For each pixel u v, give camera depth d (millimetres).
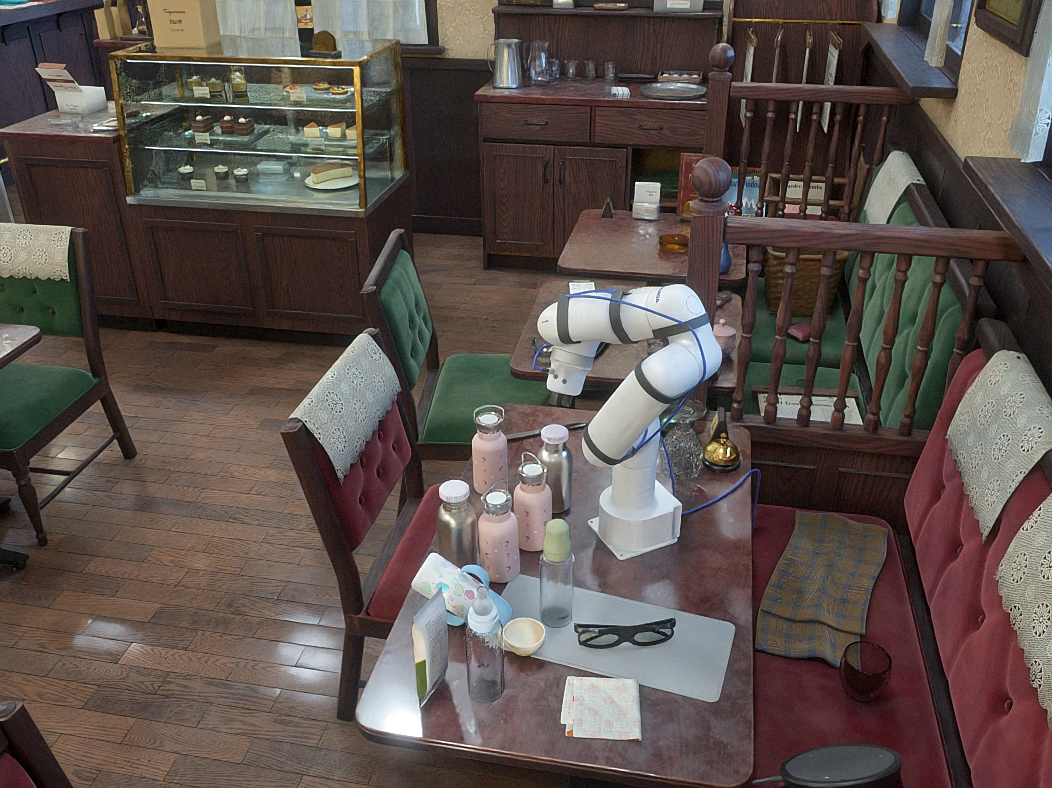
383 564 2198
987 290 2207
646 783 1343
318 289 3801
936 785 1575
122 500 3009
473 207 5052
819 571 2019
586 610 1627
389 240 2767
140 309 4015
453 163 4954
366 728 1410
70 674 2361
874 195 3113
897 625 1901
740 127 4557
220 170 3890
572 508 1888
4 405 2725
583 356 1678
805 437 2214
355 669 2134
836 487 2273
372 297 2448
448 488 1642
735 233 2005
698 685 1478
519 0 4402
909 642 1866
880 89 3170
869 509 2291
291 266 3774
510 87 4352
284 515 2936
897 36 3451
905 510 2157
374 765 2119
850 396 2677
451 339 4017
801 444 2225
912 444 2170
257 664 2389
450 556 1679
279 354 3902
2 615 2548
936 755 1633
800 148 4551
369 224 3653
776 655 1834
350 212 3597
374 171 4037
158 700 2286
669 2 4234
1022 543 1497
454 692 1470
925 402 2200
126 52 3624
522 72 4633
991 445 1719
